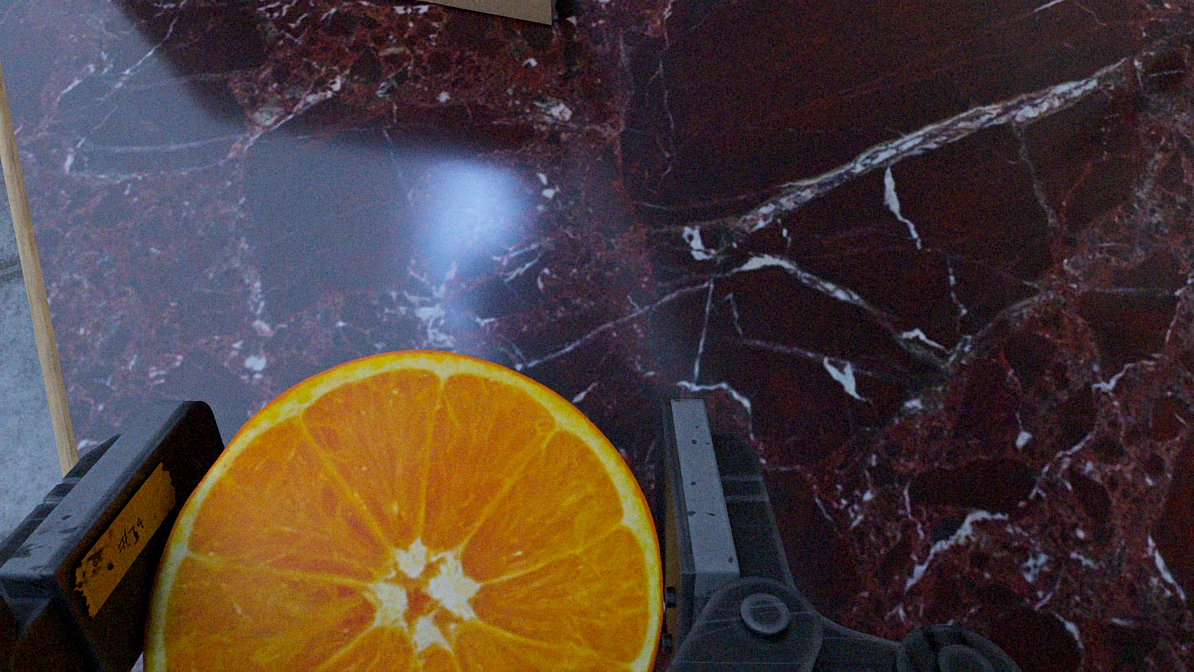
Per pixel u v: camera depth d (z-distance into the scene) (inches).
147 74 7.86
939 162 7.89
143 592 3.95
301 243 7.37
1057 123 8.08
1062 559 6.75
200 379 6.95
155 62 7.90
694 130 7.89
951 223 7.68
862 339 7.29
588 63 8.09
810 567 6.65
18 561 3.36
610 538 4.20
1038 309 7.44
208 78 7.87
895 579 6.65
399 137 7.75
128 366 6.96
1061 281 7.54
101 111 7.71
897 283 7.47
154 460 4.05
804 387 7.13
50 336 7.10
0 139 7.72
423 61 8.02
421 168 7.65
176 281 7.21
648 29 8.24
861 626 6.52
